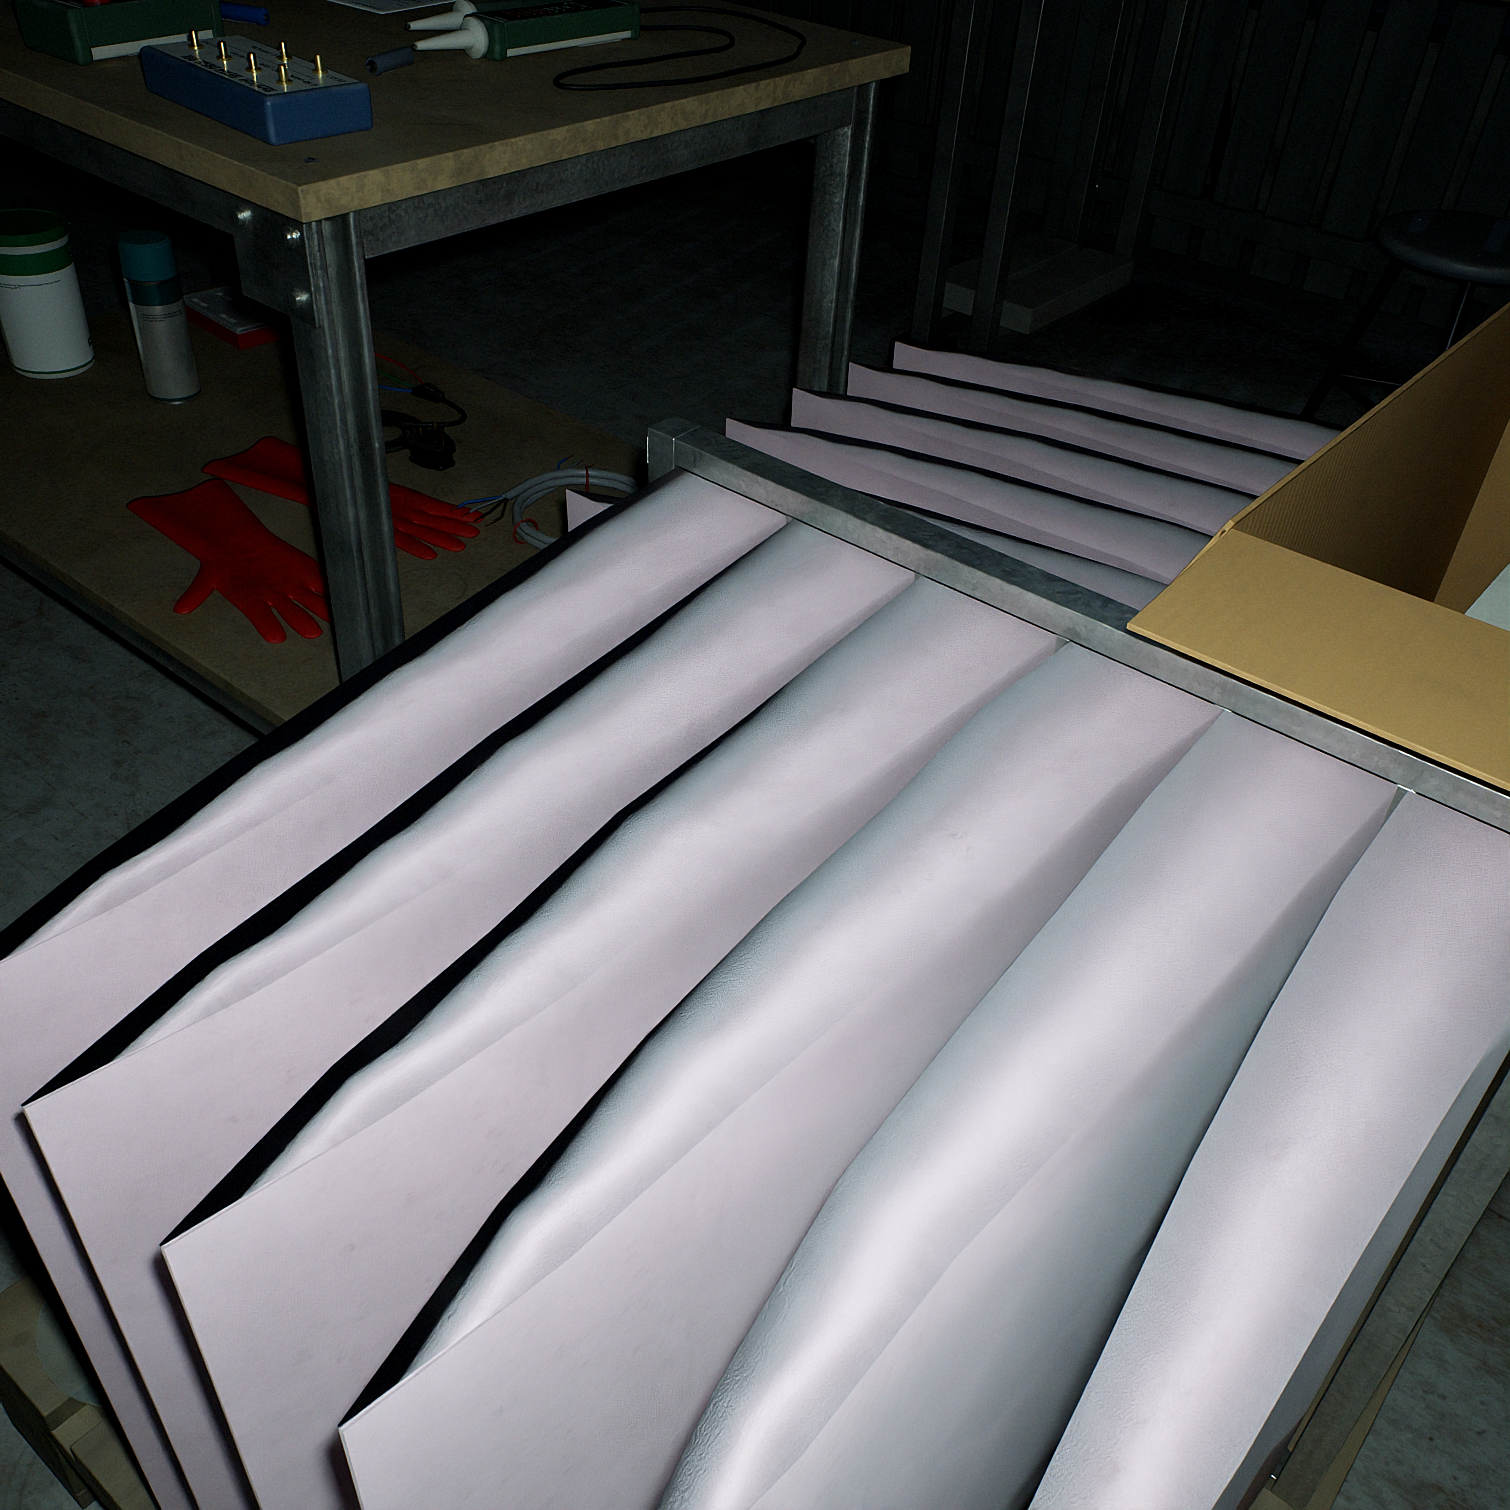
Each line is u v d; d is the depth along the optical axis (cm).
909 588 79.2
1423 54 274.4
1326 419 279.1
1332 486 86.3
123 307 286.7
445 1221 60.5
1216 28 295.1
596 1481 60.5
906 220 361.0
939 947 60.2
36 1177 66.5
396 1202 57.2
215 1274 52.5
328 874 62.4
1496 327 102.0
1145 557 105.7
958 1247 49.3
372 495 115.8
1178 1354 46.6
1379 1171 51.5
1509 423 121.2
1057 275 290.0
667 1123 53.0
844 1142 64.7
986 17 409.0
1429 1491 115.0
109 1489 95.0
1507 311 102.4
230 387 191.1
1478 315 329.4
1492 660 65.9
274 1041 60.2
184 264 307.0
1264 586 70.2
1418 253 228.1
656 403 267.2
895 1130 52.7
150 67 107.2
